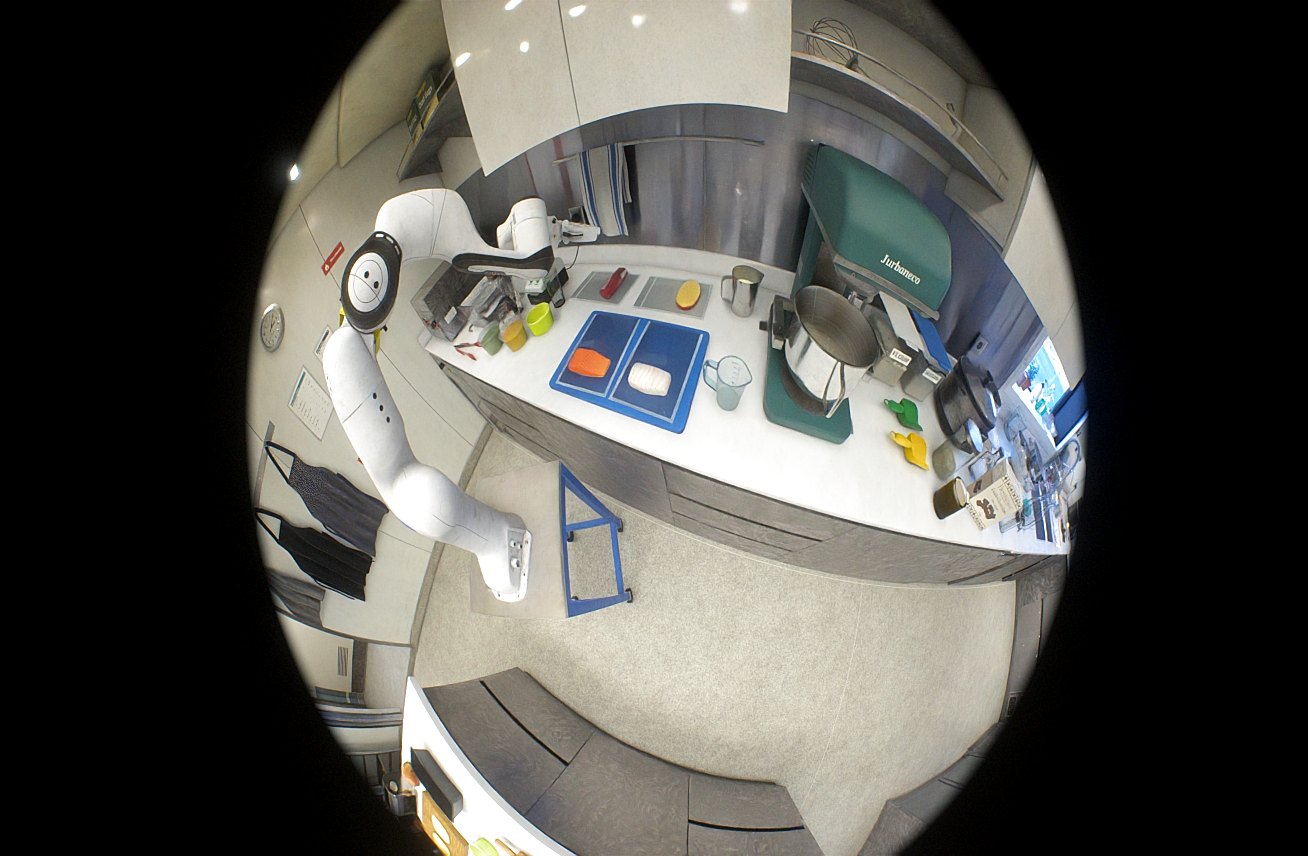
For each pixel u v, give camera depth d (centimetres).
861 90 16.4
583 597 115.7
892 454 46.1
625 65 22.9
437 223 21.0
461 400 139.8
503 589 44.3
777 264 73.0
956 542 29.2
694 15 13.8
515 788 21.2
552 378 66.7
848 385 39.1
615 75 24.6
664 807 35.9
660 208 74.1
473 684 52.0
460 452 144.1
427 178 62.6
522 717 55.1
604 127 54.8
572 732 63.6
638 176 66.9
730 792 45.5
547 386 67.5
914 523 36.3
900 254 17.1
